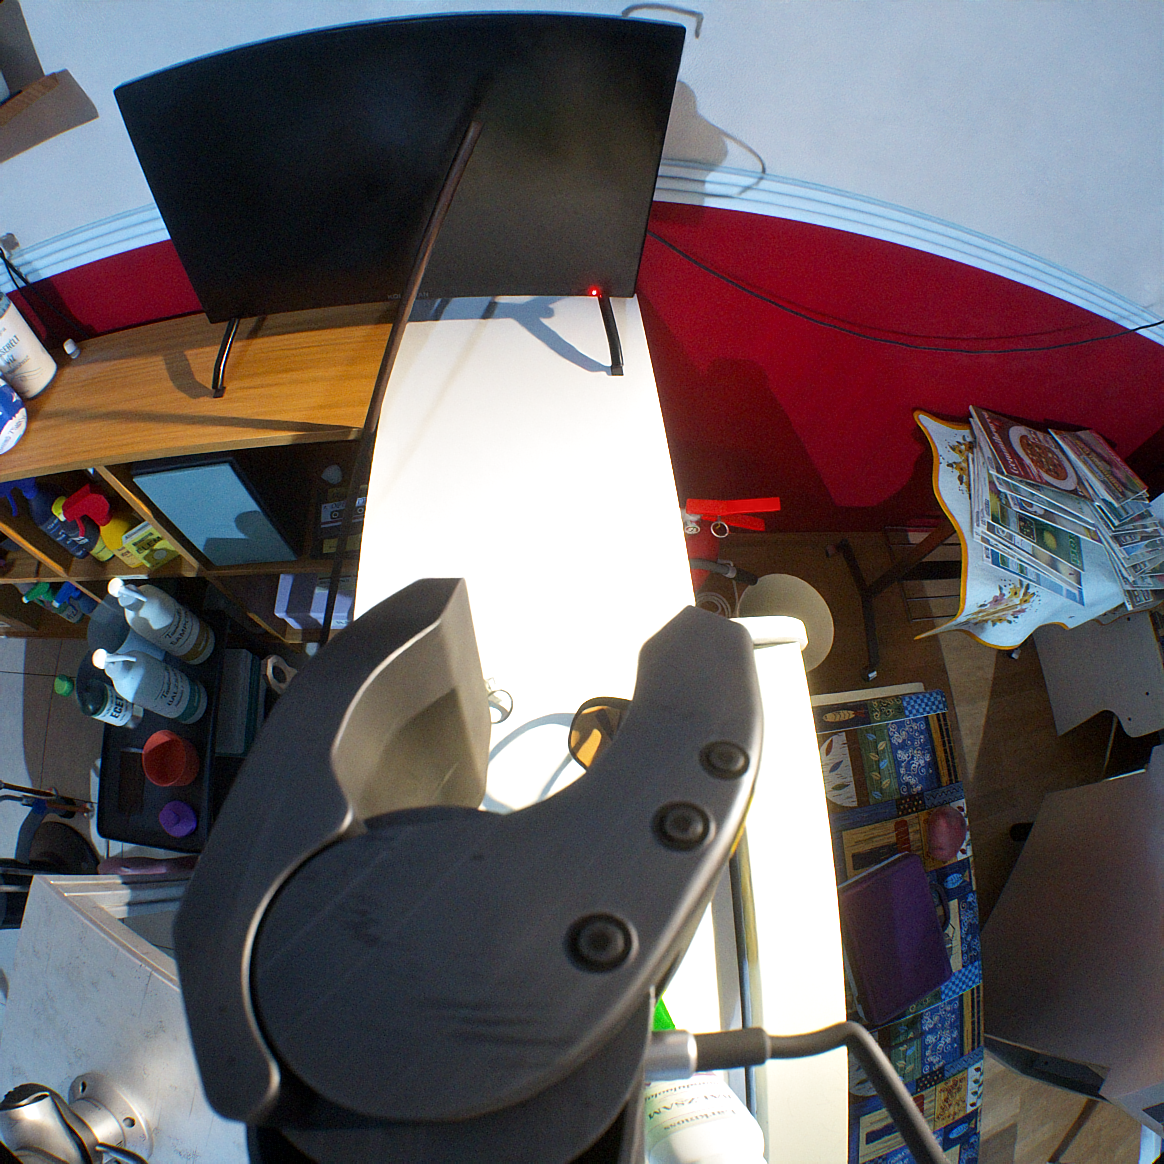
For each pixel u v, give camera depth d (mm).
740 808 78
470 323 640
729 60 426
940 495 892
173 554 811
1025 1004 647
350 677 101
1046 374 865
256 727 1034
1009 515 859
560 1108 51
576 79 370
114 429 536
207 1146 254
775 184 563
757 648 473
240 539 753
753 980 360
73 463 515
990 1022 684
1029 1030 587
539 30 324
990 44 345
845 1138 284
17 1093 163
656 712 95
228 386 574
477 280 573
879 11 346
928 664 1366
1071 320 726
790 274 706
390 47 319
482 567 504
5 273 453
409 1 344
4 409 462
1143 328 632
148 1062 282
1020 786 1228
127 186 437
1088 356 803
